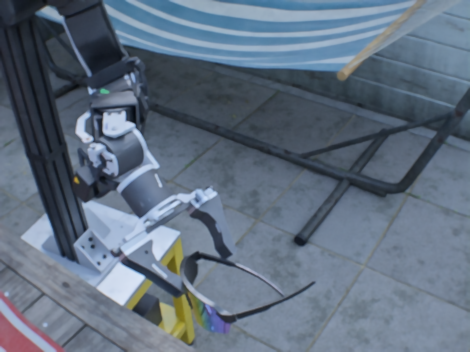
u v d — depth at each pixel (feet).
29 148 3.306
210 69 9.806
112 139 2.132
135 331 2.403
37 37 2.895
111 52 2.646
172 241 4.098
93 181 2.287
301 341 5.085
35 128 3.110
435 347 4.927
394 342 5.010
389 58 7.744
